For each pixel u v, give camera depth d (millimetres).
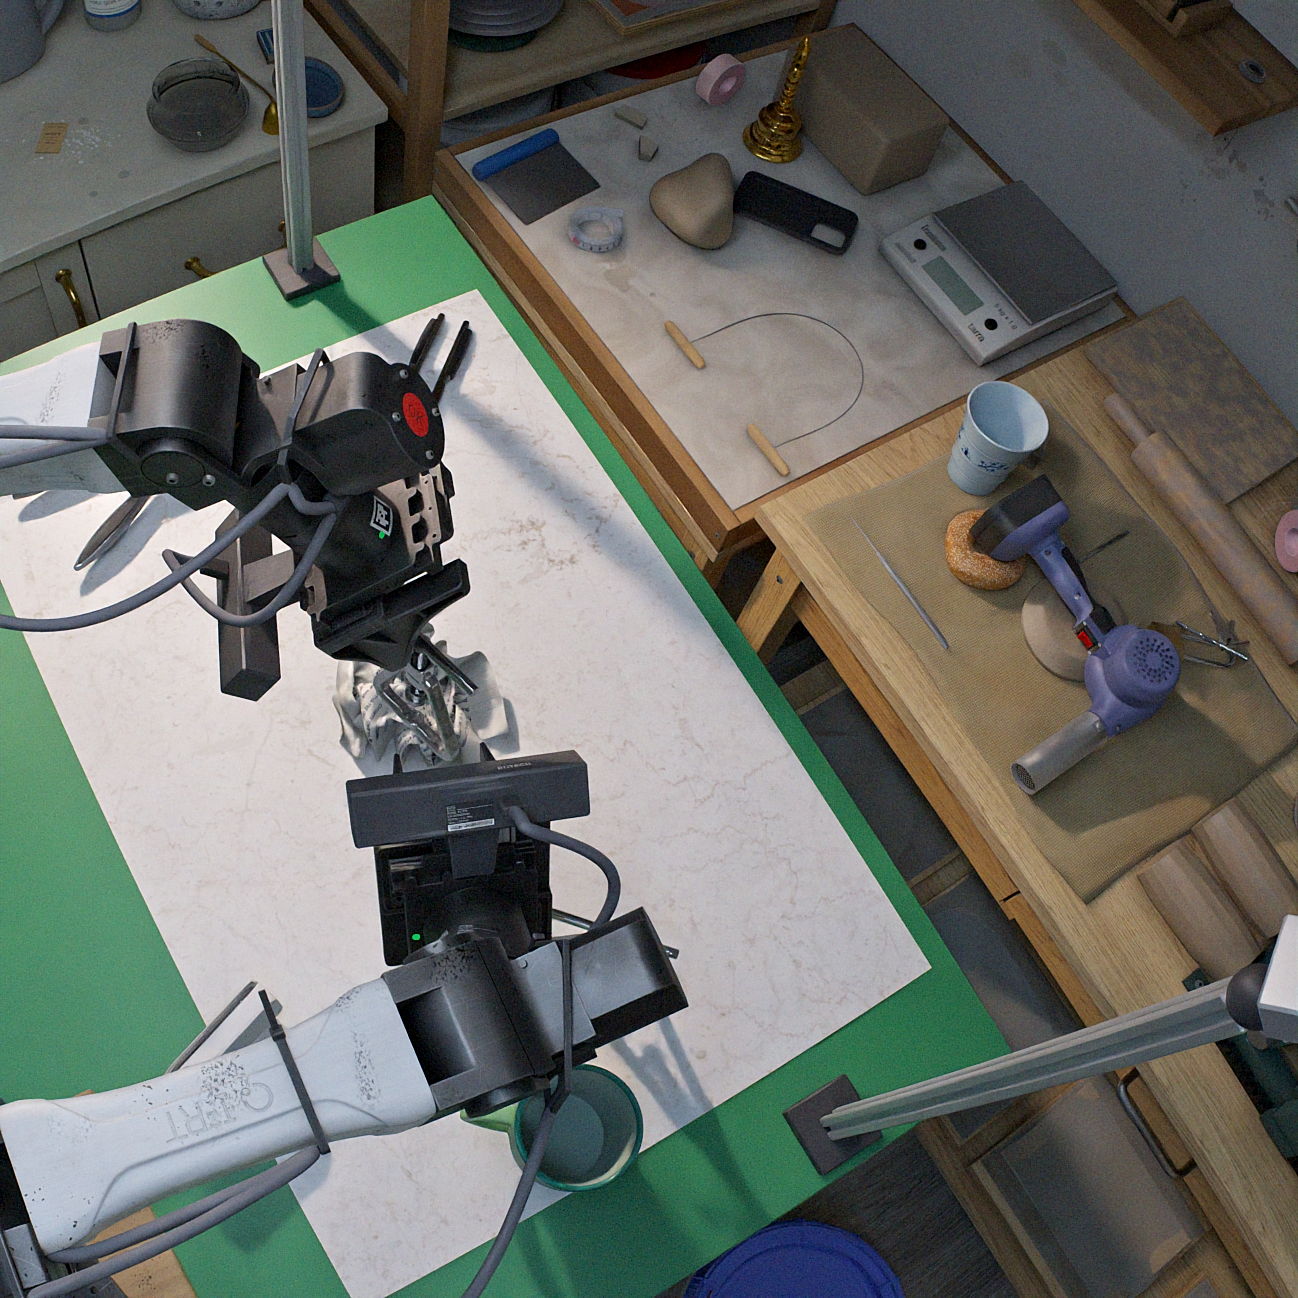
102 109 1422
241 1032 917
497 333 1251
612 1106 924
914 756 1287
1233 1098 1074
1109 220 1519
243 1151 523
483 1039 565
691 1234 947
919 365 1460
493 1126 934
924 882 1830
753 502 1364
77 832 1026
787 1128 984
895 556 1258
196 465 617
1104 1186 1650
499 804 661
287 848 1036
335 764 1067
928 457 1311
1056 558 1184
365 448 638
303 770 1062
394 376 641
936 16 1590
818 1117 978
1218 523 1264
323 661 1101
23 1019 964
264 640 766
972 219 1503
